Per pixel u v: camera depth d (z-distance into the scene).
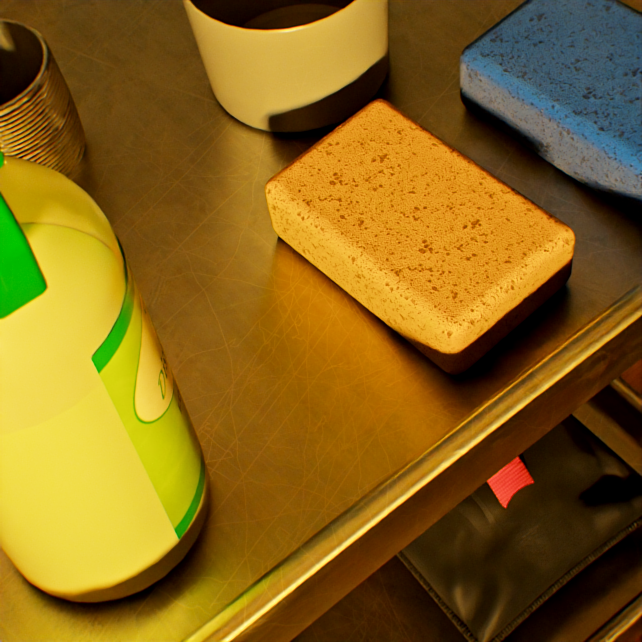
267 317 0.460
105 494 0.347
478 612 0.704
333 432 0.427
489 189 0.442
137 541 0.375
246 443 0.429
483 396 0.429
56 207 0.298
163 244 0.487
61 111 0.492
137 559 0.382
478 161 0.493
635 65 0.469
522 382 0.394
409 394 0.433
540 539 0.713
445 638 0.730
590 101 0.461
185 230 0.490
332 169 0.456
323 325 0.455
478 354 0.429
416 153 0.456
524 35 0.485
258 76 0.485
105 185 0.509
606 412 0.802
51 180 0.306
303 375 0.443
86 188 0.509
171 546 0.391
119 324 0.313
